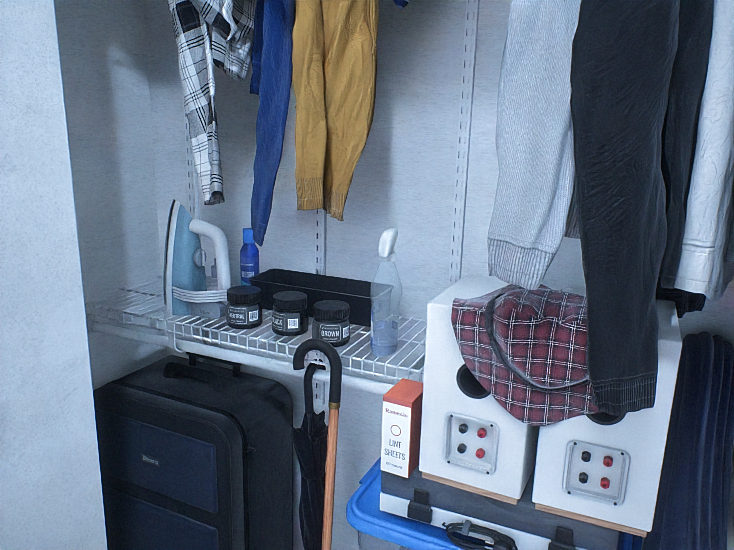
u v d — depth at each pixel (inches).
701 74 30.48
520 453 42.35
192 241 58.43
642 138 29.55
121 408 61.63
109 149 64.44
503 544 43.73
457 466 44.72
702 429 44.72
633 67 29.21
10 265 37.97
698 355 45.49
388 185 59.58
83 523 45.27
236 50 51.93
